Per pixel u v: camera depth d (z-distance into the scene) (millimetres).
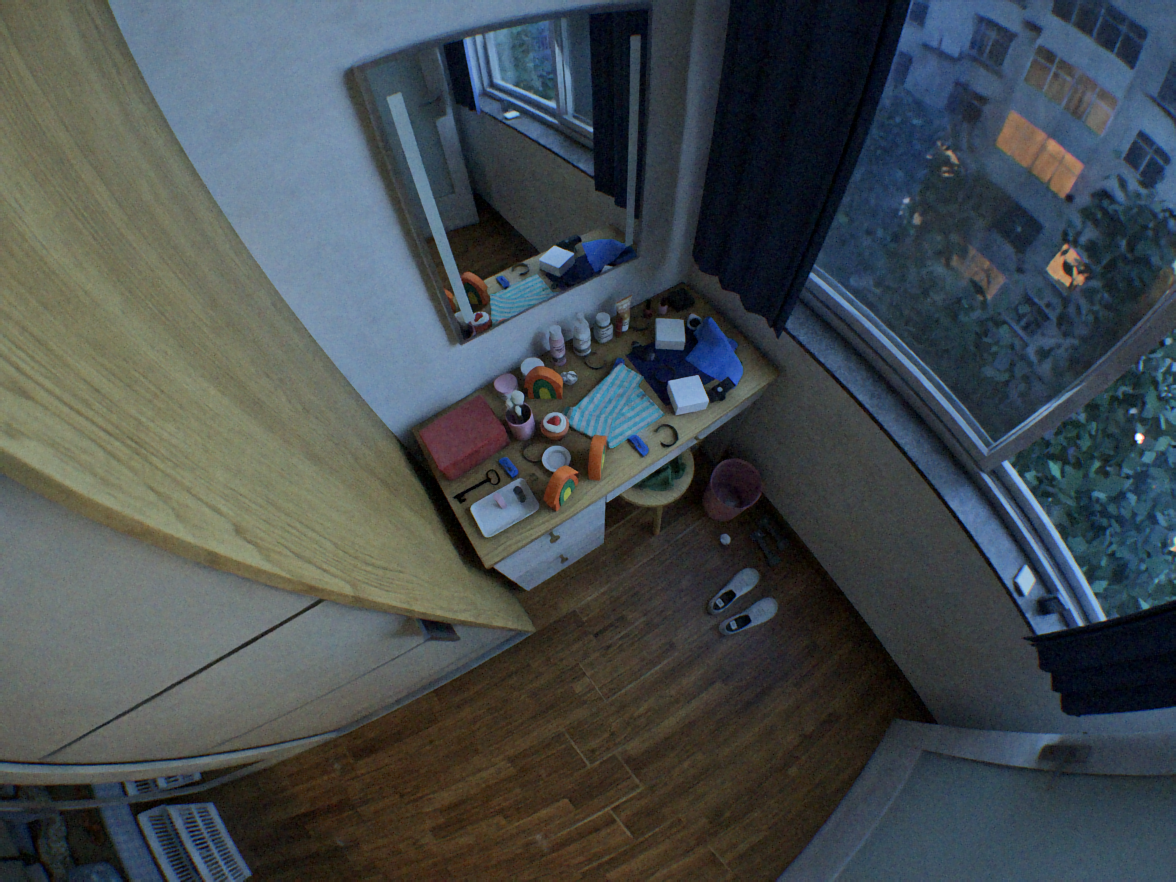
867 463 1126
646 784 1306
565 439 1179
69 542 149
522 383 1272
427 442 1097
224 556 222
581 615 1651
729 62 675
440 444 1092
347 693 876
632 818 1236
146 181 264
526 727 1440
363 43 436
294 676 567
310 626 452
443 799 1284
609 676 1529
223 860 964
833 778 1223
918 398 967
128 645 245
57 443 111
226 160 444
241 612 334
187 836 832
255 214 542
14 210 86
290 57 389
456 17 475
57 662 181
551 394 1221
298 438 468
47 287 119
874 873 701
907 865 626
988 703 895
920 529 1019
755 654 1526
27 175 93
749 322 1306
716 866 1093
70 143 135
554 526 1071
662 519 1825
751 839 1139
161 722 404
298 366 606
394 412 1133
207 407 285
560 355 1247
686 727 1409
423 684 1406
